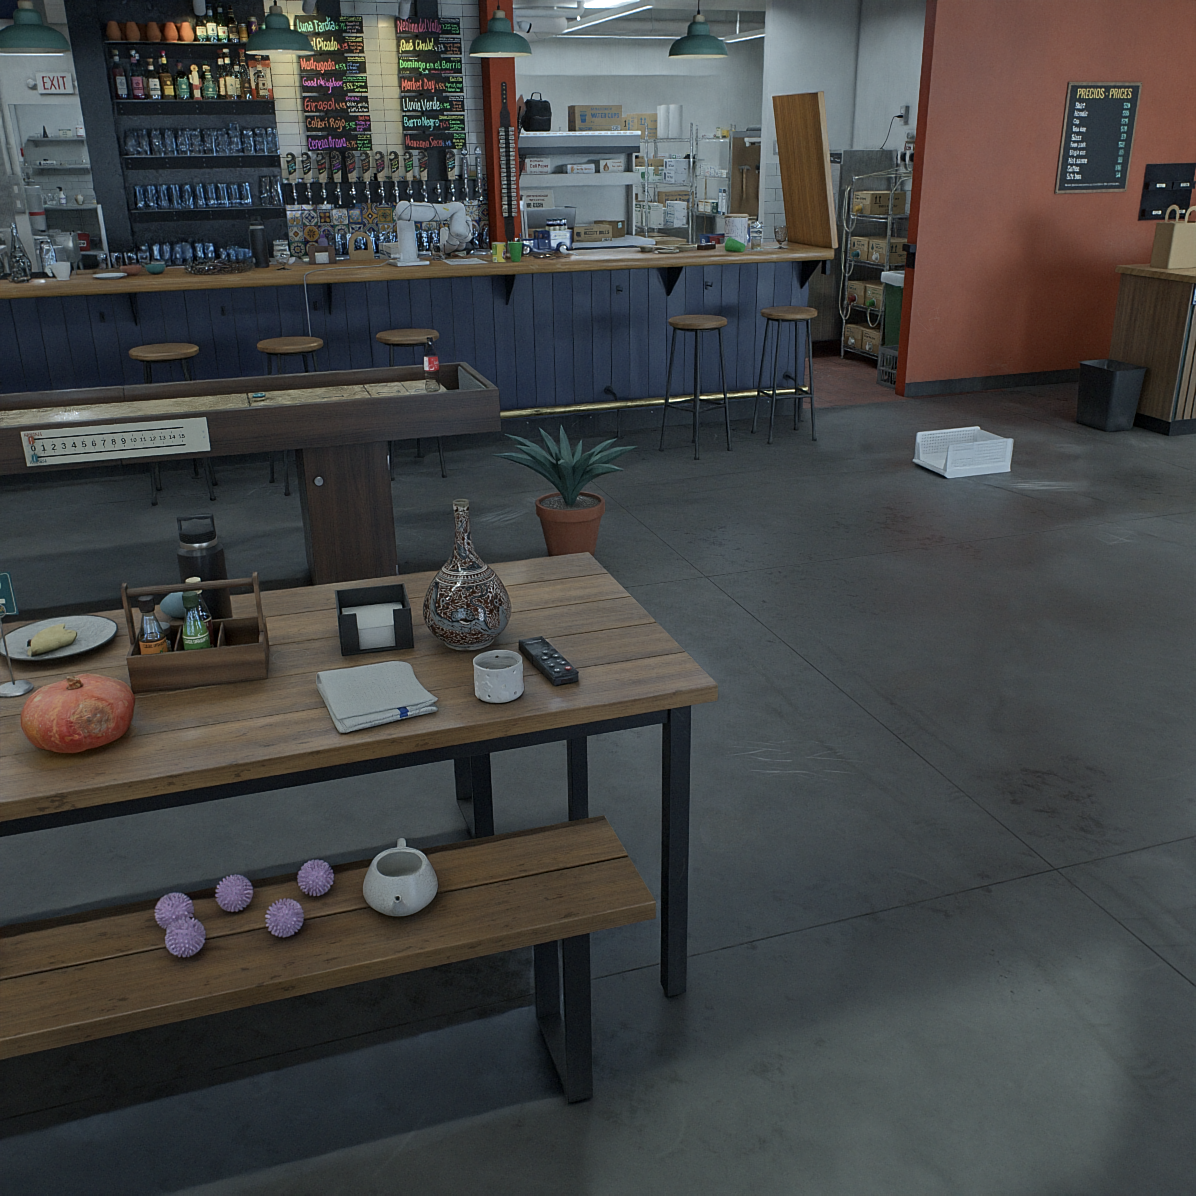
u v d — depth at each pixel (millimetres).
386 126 8453
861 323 9542
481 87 8570
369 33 8208
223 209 8296
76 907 2784
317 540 4434
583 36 13908
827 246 7041
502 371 6887
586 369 7051
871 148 9495
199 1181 2046
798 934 2659
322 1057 2319
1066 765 3355
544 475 4899
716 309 7188
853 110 9665
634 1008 2440
